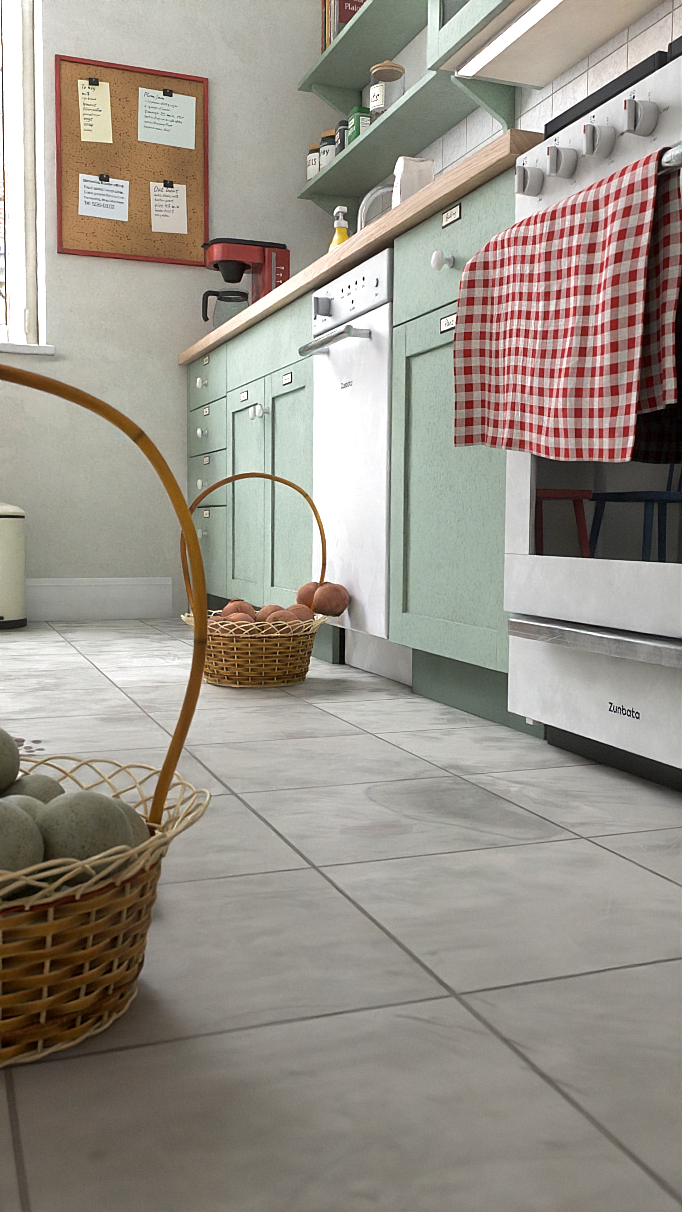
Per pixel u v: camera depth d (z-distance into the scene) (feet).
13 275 12.221
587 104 4.740
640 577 4.251
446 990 2.515
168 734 5.524
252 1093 2.053
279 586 9.148
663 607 4.120
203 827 3.843
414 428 6.519
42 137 11.488
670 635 4.084
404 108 9.596
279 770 4.741
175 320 12.096
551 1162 1.839
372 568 7.077
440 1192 1.753
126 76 11.667
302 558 8.559
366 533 7.164
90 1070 2.133
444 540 6.165
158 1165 1.820
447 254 5.998
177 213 11.966
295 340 8.531
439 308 6.150
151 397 12.068
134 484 12.076
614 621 4.420
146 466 12.108
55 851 2.121
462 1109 2.003
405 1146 1.882
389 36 10.814
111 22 11.610
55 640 9.848
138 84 11.717
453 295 5.939
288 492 8.864
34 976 2.112
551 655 4.941
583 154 4.408
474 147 9.659
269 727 5.739
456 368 5.080
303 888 3.209
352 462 7.377
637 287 3.890
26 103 12.197
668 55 4.217
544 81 8.441
